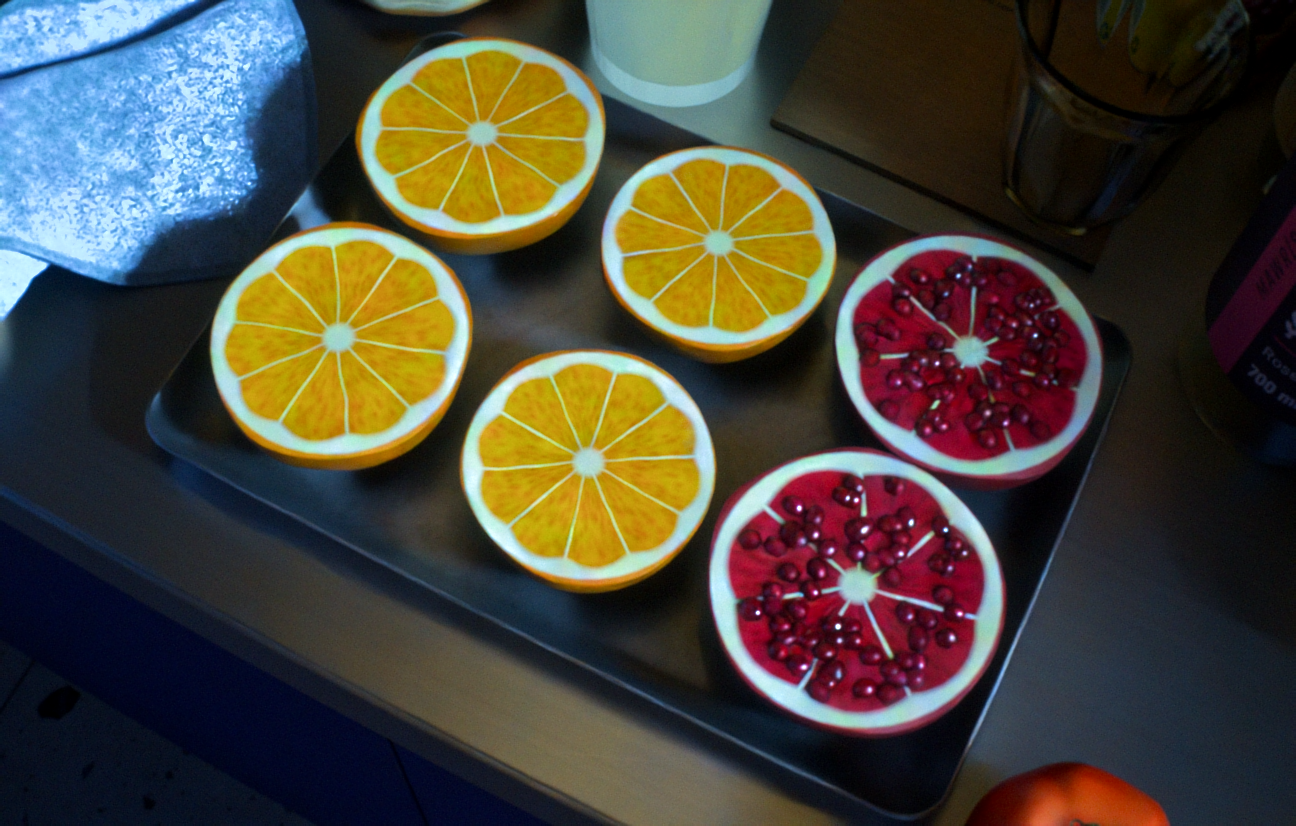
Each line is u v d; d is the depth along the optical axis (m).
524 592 0.486
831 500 0.460
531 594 0.486
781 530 0.455
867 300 0.491
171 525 0.491
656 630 0.482
